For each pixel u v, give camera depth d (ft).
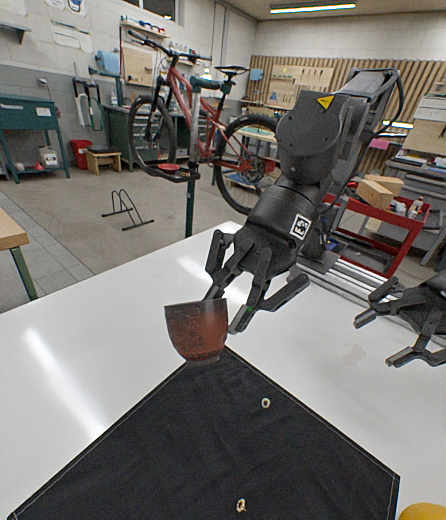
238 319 0.934
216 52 16.522
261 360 1.534
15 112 9.207
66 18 10.475
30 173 11.364
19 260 1.999
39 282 5.630
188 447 1.107
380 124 15.478
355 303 2.116
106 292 1.854
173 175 5.646
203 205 10.731
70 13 10.504
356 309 2.052
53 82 10.987
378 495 1.057
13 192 9.437
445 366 1.675
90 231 7.770
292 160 0.796
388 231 8.873
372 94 1.020
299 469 1.092
